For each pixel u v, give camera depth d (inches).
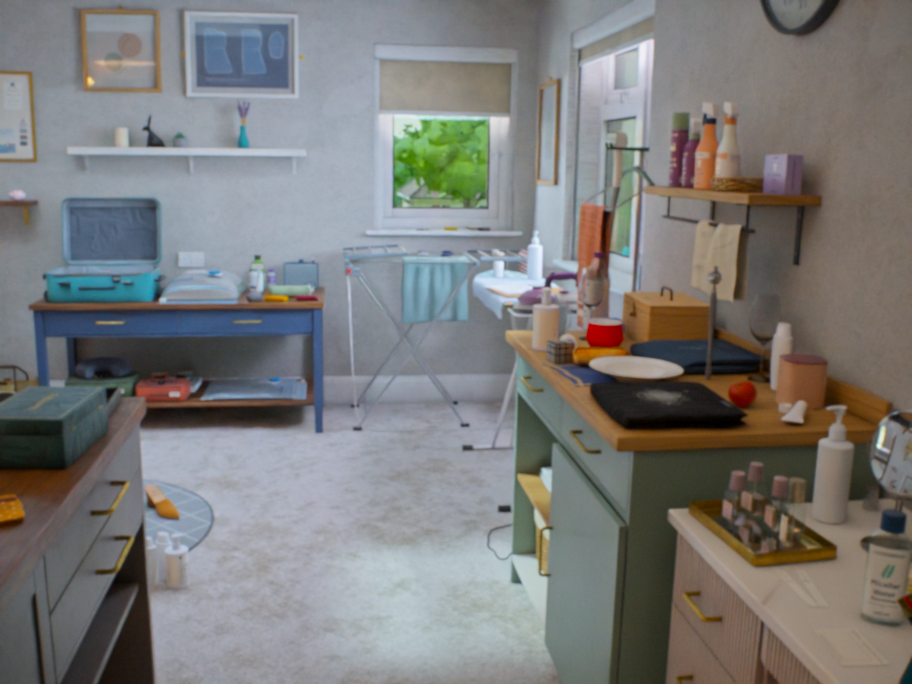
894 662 49.47
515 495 121.92
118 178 198.89
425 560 131.19
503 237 213.55
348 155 204.88
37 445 61.83
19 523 52.95
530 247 169.74
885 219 77.42
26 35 190.35
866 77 79.72
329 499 154.35
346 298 211.27
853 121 81.96
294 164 203.46
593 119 183.37
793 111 92.80
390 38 201.05
